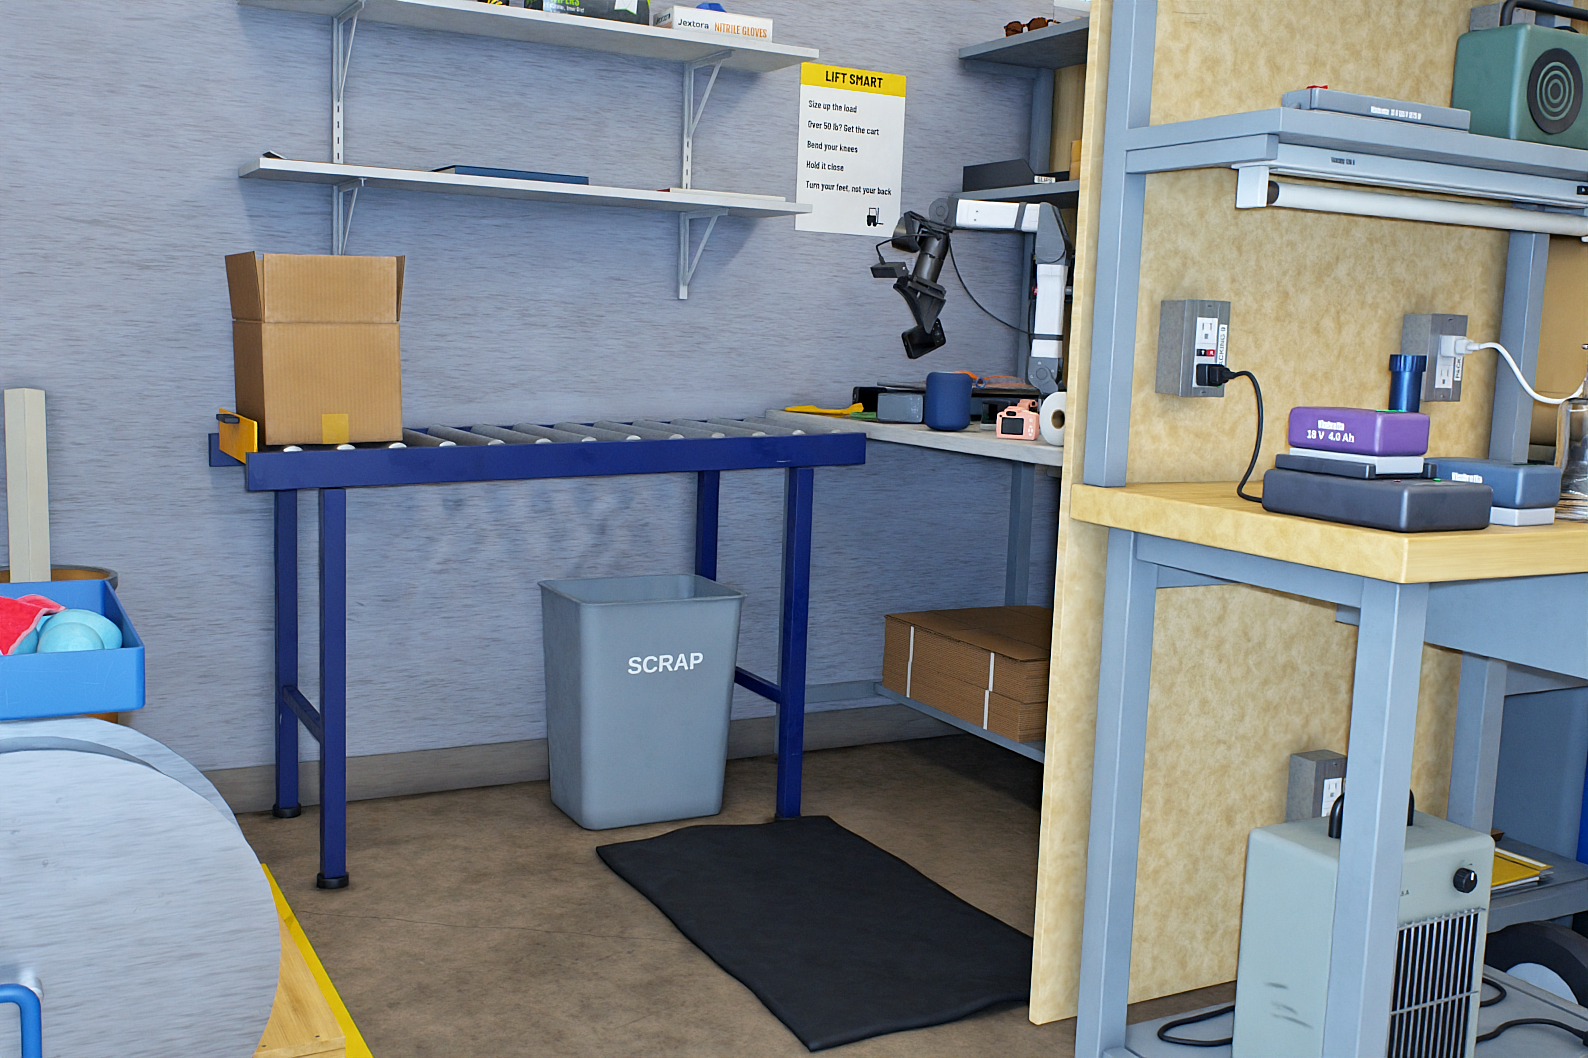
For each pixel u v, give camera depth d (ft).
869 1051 7.589
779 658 12.534
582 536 11.798
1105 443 6.023
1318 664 6.991
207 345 10.330
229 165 10.249
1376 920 5.093
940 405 10.300
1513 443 7.186
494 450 9.618
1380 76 6.695
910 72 12.643
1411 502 4.850
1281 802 6.993
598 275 11.585
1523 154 5.786
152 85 9.965
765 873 9.936
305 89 10.415
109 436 10.115
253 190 10.341
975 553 13.595
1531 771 9.635
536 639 11.728
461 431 10.359
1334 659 7.037
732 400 12.257
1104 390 6.019
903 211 12.784
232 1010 5.299
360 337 9.324
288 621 10.611
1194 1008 8.226
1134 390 6.266
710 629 10.872
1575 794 9.425
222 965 5.262
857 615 13.088
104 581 5.749
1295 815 6.961
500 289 11.239
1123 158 5.885
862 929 9.063
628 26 10.536
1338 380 6.815
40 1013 4.901
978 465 13.486
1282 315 6.603
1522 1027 6.700
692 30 11.029
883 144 12.604
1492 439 7.282
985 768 12.682
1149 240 6.201
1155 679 6.527
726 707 11.055
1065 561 6.213
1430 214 5.961
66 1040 5.052
